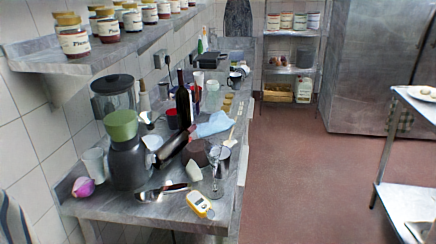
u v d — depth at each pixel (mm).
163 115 1375
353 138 2988
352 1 2451
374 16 2470
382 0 2409
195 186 1000
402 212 1792
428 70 2586
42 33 854
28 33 809
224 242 1618
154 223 889
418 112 1478
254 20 3453
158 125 1412
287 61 3595
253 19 3450
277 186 2352
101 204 939
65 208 937
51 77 854
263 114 3540
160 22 1281
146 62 1578
